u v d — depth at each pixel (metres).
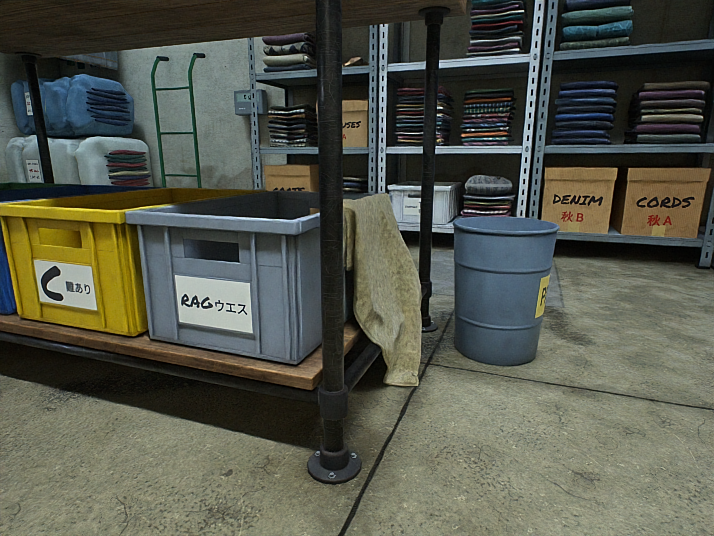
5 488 0.707
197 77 3.223
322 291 0.674
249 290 0.739
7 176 3.346
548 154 2.544
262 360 0.771
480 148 2.241
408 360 1.050
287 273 0.704
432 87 1.180
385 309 0.965
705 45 1.855
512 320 1.066
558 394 0.975
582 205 2.152
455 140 2.702
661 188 2.028
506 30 2.133
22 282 0.934
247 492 0.695
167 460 0.768
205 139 3.313
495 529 0.627
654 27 2.257
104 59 3.211
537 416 0.894
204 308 0.781
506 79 2.536
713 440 0.821
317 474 0.724
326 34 0.586
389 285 1.038
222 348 0.792
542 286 1.067
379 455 0.779
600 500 0.679
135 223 0.785
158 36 1.402
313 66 2.637
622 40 1.975
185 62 3.231
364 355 0.851
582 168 2.116
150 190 1.262
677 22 2.222
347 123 2.477
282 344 0.743
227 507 0.666
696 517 0.649
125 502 0.677
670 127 1.980
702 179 1.965
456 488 0.702
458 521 0.640
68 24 1.276
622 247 2.484
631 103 2.282
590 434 0.837
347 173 2.986
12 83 3.328
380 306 0.953
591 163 2.480
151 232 0.792
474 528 0.628
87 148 2.977
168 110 3.370
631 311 1.484
